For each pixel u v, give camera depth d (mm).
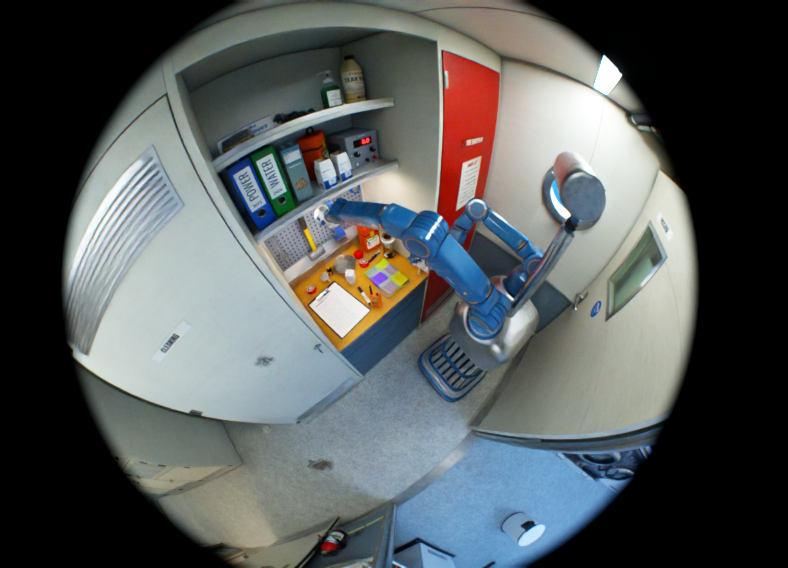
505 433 752
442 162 676
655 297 173
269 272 479
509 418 834
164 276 254
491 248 1398
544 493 663
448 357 1222
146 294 225
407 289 1177
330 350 957
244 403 693
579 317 766
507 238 688
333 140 727
